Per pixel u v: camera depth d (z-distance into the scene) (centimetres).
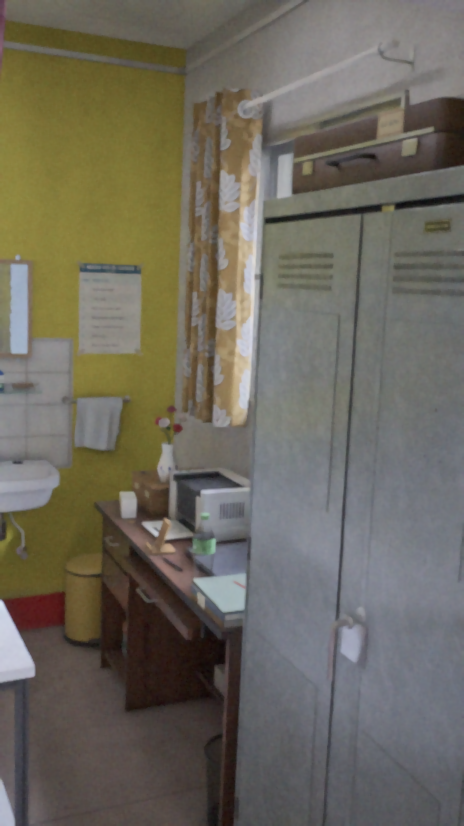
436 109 151.1
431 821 145.7
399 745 154.4
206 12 333.5
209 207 321.4
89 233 382.7
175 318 406.0
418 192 145.2
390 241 153.6
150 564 283.7
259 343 205.9
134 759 295.5
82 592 380.1
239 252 308.6
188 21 346.0
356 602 167.1
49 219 374.5
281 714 198.9
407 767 152.3
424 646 146.7
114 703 333.9
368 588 162.9
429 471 144.0
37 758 293.6
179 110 390.9
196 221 328.7
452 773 140.3
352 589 168.4
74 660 369.8
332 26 266.9
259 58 316.5
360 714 166.7
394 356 152.8
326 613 178.3
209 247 316.4
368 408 161.5
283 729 198.1
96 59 370.8
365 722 165.0
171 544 300.2
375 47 224.1
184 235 395.2
